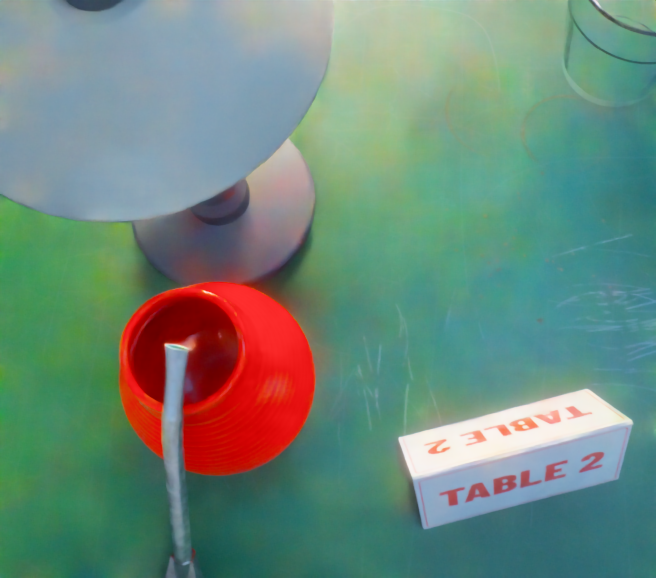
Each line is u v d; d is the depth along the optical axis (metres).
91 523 0.436
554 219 0.463
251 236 0.456
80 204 0.277
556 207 0.465
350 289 0.460
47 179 0.276
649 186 0.464
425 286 0.458
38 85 0.271
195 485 0.438
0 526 0.439
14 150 0.275
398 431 0.438
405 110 0.487
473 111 0.483
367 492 0.431
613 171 0.468
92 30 0.268
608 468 0.410
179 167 0.273
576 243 0.458
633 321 0.445
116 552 0.431
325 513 0.429
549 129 0.477
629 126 0.474
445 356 0.447
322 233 0.470
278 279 0.465
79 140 0.269
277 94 0.279
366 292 0.459
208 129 0.271
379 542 0.424
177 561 0.395
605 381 0.437
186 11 0.271
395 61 0.495
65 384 0.457
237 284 0.410
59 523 0.437
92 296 0.469
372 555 0.422
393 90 0.490
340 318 0.456
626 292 0.449
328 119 0.488
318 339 0.454
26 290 0.473
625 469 0.425
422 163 0.477
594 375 0.439
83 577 0.429
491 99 0.485
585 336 0.444
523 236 0.461
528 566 0.416
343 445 0.438
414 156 0.478
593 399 0.417
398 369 0.447
